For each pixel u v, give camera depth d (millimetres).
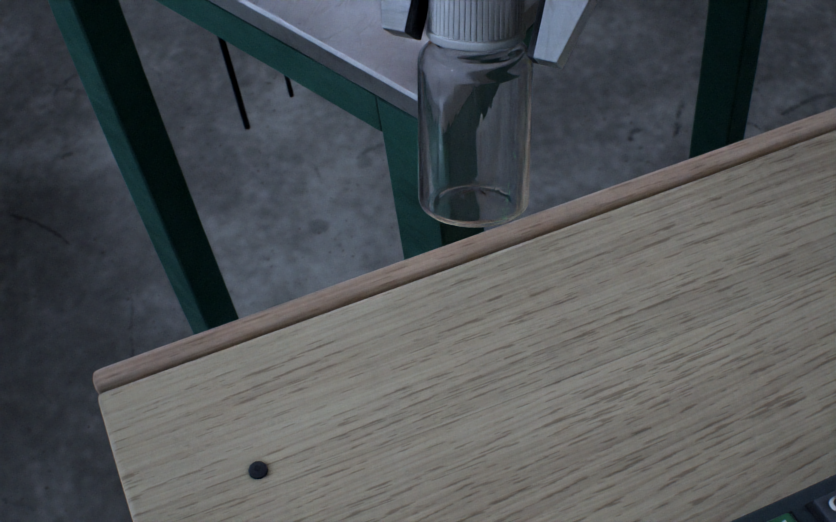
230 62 1022
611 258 548
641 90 1751
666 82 1756
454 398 518
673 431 503
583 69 1779
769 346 519
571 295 540
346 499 498
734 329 525
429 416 515
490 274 548
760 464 492
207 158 1744
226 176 1725
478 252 555
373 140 1738
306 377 528
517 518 489
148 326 1607
